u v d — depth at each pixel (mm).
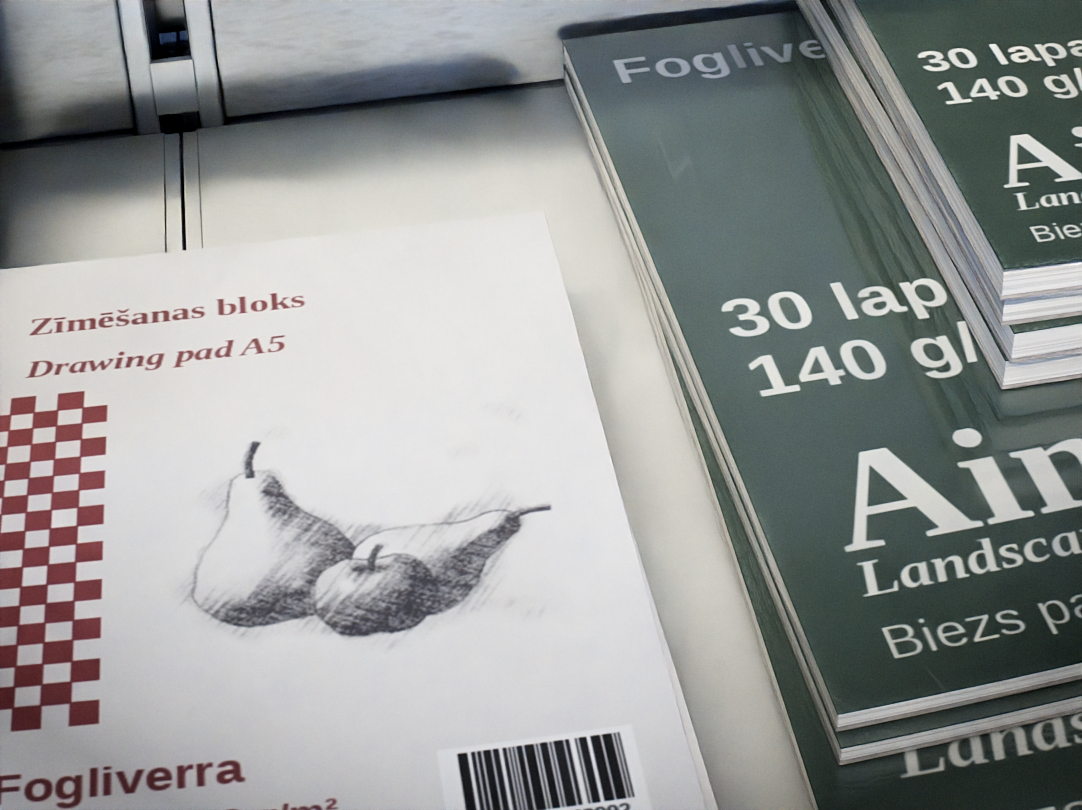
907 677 427
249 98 685
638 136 619
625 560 422
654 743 378
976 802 412
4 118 673
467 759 377
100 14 660
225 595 417
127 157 671
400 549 428
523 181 650
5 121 673
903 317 537
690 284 554
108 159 670
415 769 375
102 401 473
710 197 590
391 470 450
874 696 423
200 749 380
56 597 417
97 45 665
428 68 690
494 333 491
